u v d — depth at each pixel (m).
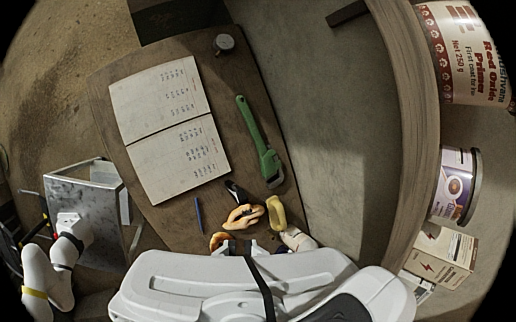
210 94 0.436
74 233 0.305
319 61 0.296
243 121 0.494
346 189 0.408
